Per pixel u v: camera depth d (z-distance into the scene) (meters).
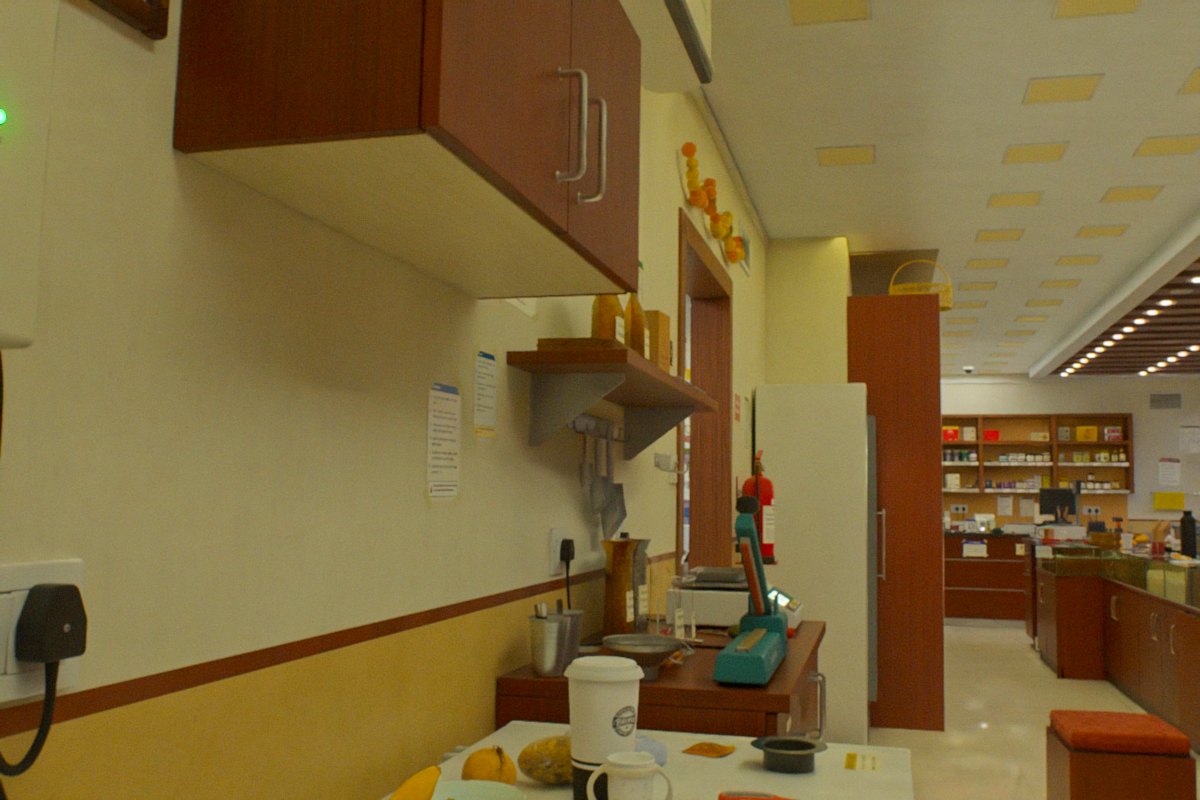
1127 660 6.581
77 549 0.887
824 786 1.390
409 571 1.512
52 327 0.862
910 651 5.726
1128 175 4.818
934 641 5.699
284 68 0.985
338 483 1.318
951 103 3.991
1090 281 7.145
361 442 1.377
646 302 3.045
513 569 1.936
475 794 1.239
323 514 1.281
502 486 1.884
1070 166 4.708
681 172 3.598
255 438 1.144
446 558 1.640
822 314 6.017
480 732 1.769
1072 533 8.821
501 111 1.097
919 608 5.735
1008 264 6.682
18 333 0.686
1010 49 3.499
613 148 1.555
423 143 0.986
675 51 2.687
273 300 1.180
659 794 1.343
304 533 1.239
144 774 0.963
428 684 1.570
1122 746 3.325
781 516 5.299
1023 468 12.191
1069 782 3.349
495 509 1.849
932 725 5.661
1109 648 7.115
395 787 1.460
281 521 1.192
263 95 0.988
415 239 1.361
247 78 0.994
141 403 0.967
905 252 6.346
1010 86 3.813
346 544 1.336
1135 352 9.604
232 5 1.007
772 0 3.190
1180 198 5.161
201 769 1.044
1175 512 11.750
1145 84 3.763
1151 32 3.343
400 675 1.479
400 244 1.390
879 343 5.922
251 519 1.135
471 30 1.018
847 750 1.593
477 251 1.423
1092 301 7.853
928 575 5.739
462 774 1.291
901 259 6.532
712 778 1.424
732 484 4.729
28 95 0.695
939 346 5.838
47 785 0.849
